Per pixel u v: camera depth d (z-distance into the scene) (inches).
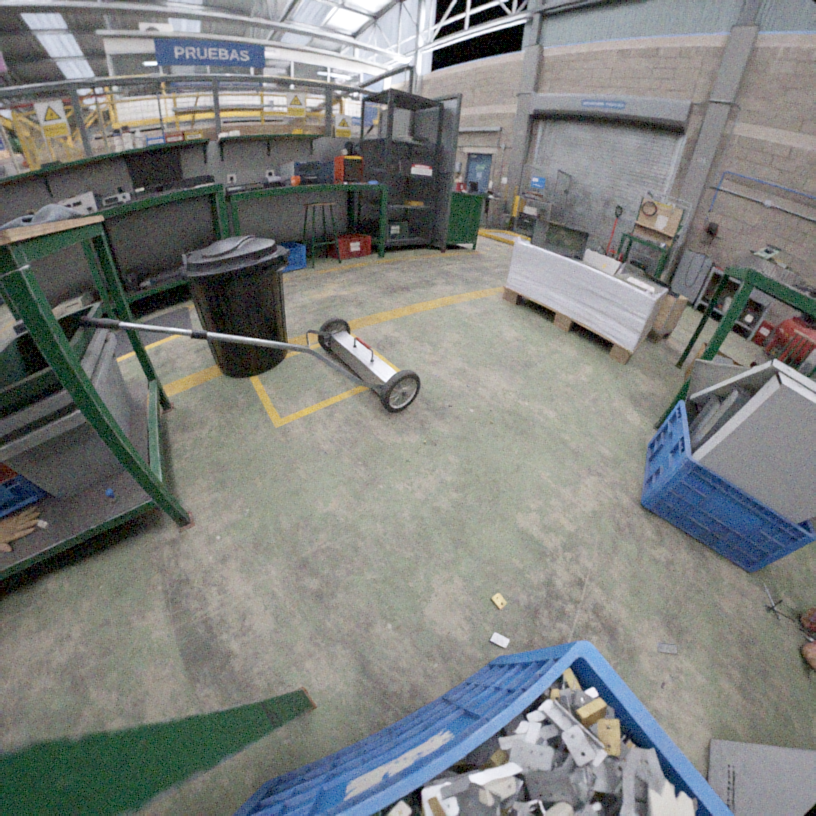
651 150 127.32
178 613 20.26
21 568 14.28
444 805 5.70
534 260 72.93
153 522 27.04
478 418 45.18
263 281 40.89
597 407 49.28
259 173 86.18
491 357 59.28
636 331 57.51
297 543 28.54
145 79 43.11
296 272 98.13
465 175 269.98
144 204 52.04
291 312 70.88
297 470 35.84
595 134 151.28
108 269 25.11
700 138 96.75
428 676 19.28
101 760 2.27
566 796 4.87
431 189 120.37
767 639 15.59
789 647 14.05
